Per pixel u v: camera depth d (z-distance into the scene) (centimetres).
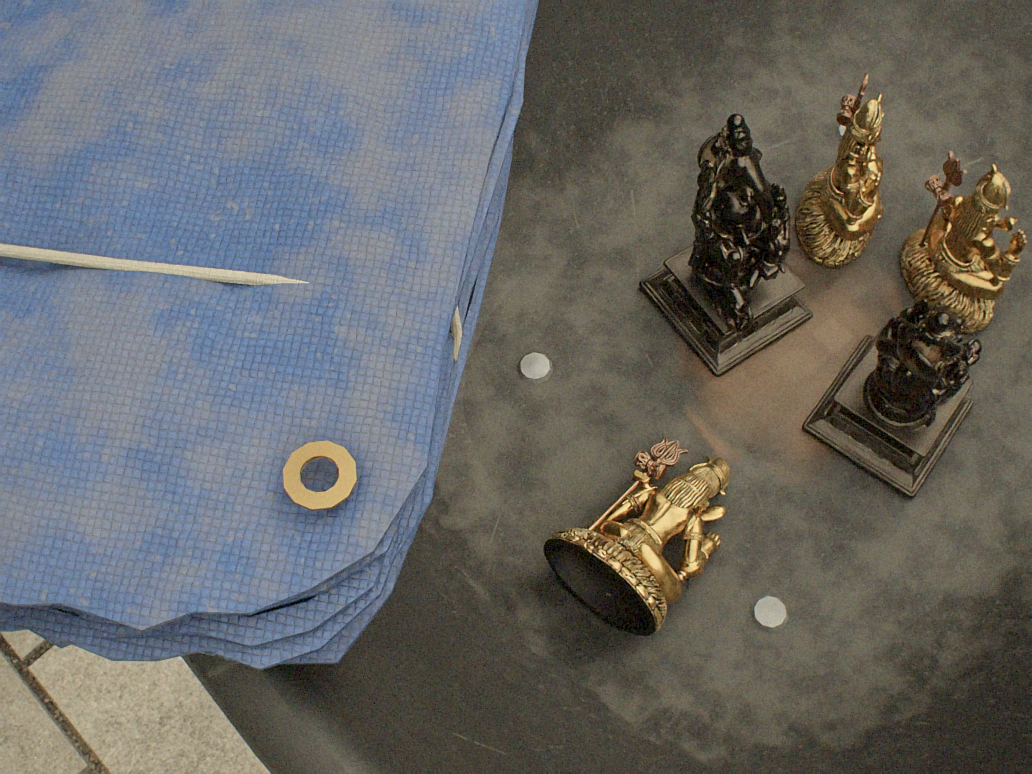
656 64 83.0
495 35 45.4
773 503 72.5
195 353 39.4
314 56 44.7
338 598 37.2
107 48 44.9
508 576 69.4
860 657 68.3
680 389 75.9
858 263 79.9
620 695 66.1
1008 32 85.9
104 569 36.6
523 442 74.5
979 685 63.8
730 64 85.6
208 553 36.6
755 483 73.1
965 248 73.7
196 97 44.2
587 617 69.2
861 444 73.2
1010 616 67.7
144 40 45.1
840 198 77.4
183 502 37.4
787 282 75.2
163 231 42.0
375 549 36.7
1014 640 66.1
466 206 42.0
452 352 42.6
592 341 77.5
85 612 36.3
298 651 37.2
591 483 73.2
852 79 86.5
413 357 39.7
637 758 60.1
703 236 70.7
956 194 82.3
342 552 36.6
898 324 67.8
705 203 70.4
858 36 87.1
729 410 75.3
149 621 35.6
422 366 39.5
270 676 39.9
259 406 38.8
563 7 77.0
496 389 76.1
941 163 83.4
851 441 73.3
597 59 80.1
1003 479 73.0
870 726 64.9
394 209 42.1
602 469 73.6
